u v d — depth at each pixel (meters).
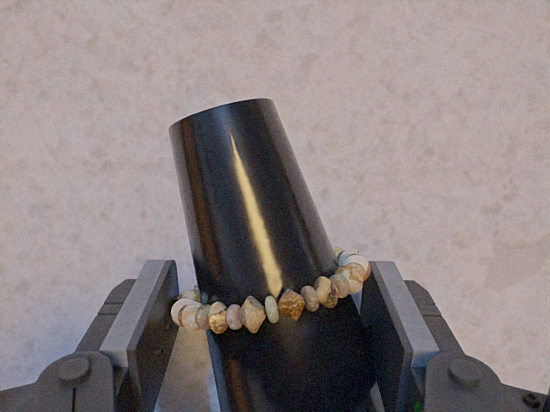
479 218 0.140
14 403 0.075
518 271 0.142
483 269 0.141
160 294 0.101
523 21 0.136
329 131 0.135
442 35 0.135
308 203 0.104
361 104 0.135
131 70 0.129
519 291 0.143
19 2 0.125
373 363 0.106
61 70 0.127
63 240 0.131
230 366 0.099
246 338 0.096
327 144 0.135
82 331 0.134
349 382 0.098
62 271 0.132
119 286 0.108
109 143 0.130
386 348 0.095
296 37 0.132
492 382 0.074
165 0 0.128
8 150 0.128
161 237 0.133
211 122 0.097
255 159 0.097
